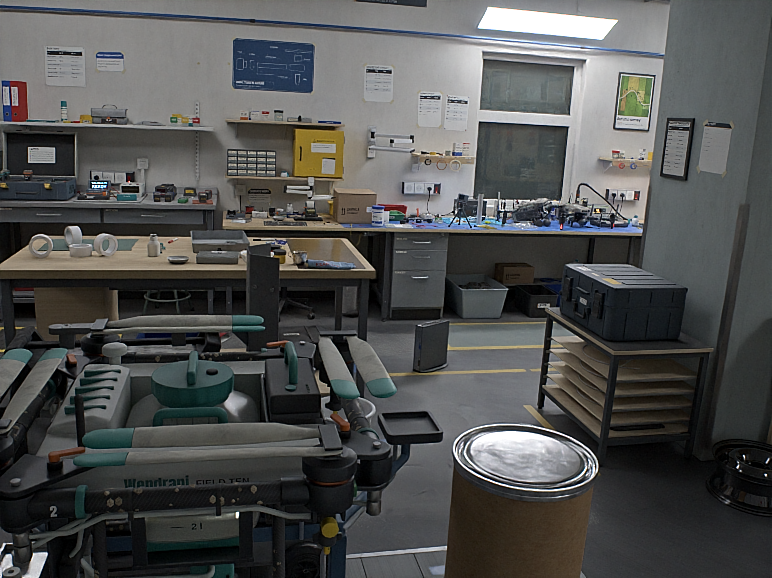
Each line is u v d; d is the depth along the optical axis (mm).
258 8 5601
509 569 1929
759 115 3100
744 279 3291
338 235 6190
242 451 1017
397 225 5576
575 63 6352
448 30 5965
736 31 3221
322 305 6055
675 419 3476
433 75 6030
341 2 5725
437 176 6253
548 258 6676
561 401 3809
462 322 5759
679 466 3442
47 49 5336
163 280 3291
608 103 6432
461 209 5652
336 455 1059
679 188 3673
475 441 2135
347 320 5651
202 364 1384
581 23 5947
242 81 5709
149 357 1610
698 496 3159
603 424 3362
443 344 4668
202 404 1288
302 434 1102
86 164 5604
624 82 6404
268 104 5798
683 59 3619
